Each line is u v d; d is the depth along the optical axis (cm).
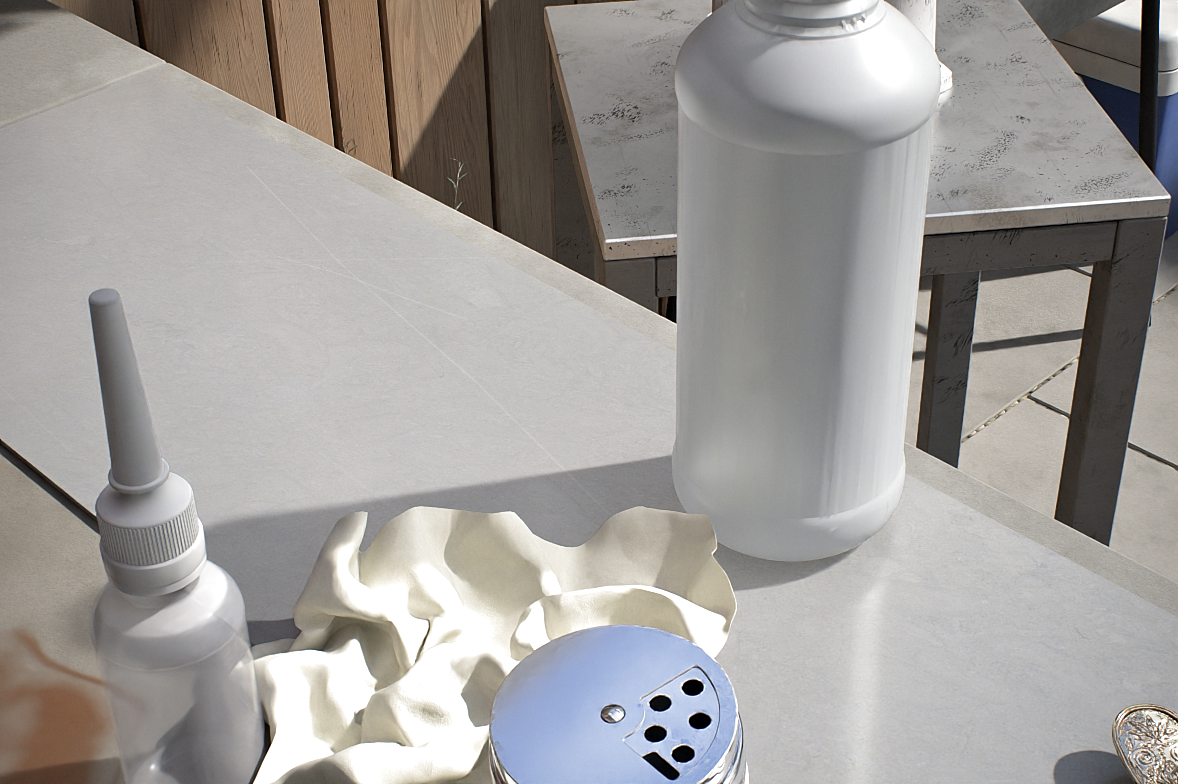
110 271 86.5
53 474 73.8
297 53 181.2
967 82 139.3
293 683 60.0
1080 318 247.3
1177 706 62.0
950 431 178.4
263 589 67.9
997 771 59.8
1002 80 139.5
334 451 74.7
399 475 73.3
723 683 45.6
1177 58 241.6
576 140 134.0
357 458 74.3
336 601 61.5
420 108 195.8
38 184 93.7
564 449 74.5
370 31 186.6
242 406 77.4
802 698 62.7
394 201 92.1
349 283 85.2
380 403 77.4
